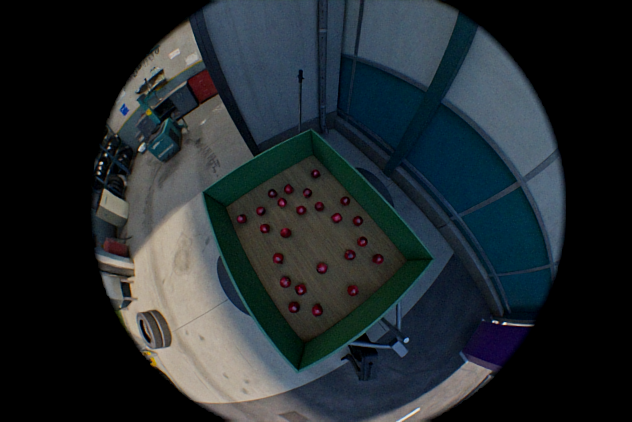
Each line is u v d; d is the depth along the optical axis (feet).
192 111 8.851
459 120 2.489
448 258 4.459
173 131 5.854
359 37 2.759
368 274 2.969
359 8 1.785
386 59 2.857
